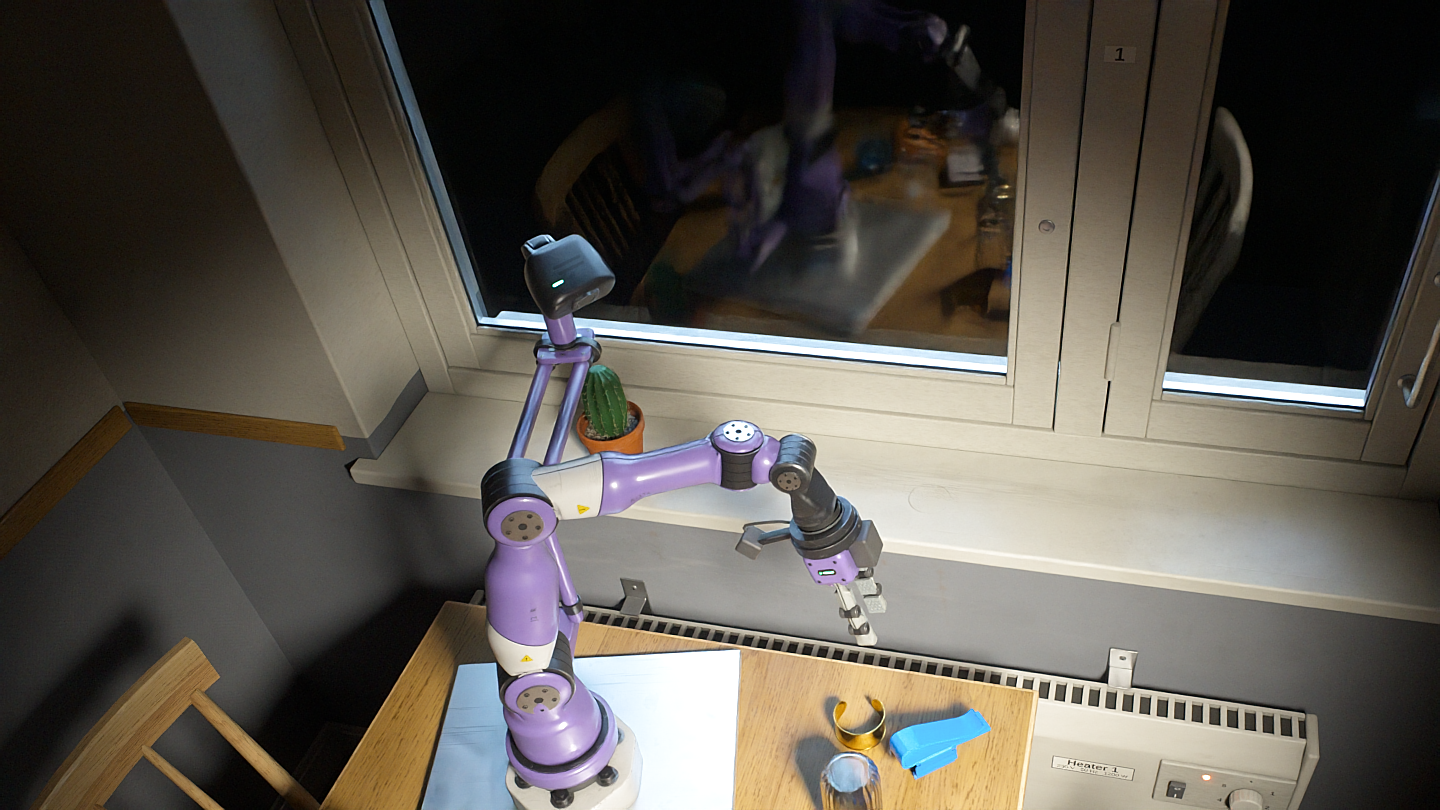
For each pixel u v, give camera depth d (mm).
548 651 1135
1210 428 1449
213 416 1645
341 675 2113
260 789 2091
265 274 1433
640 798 1317
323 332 1493
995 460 1547
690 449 1043
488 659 1496
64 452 1606
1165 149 1209
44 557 1595
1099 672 1592
